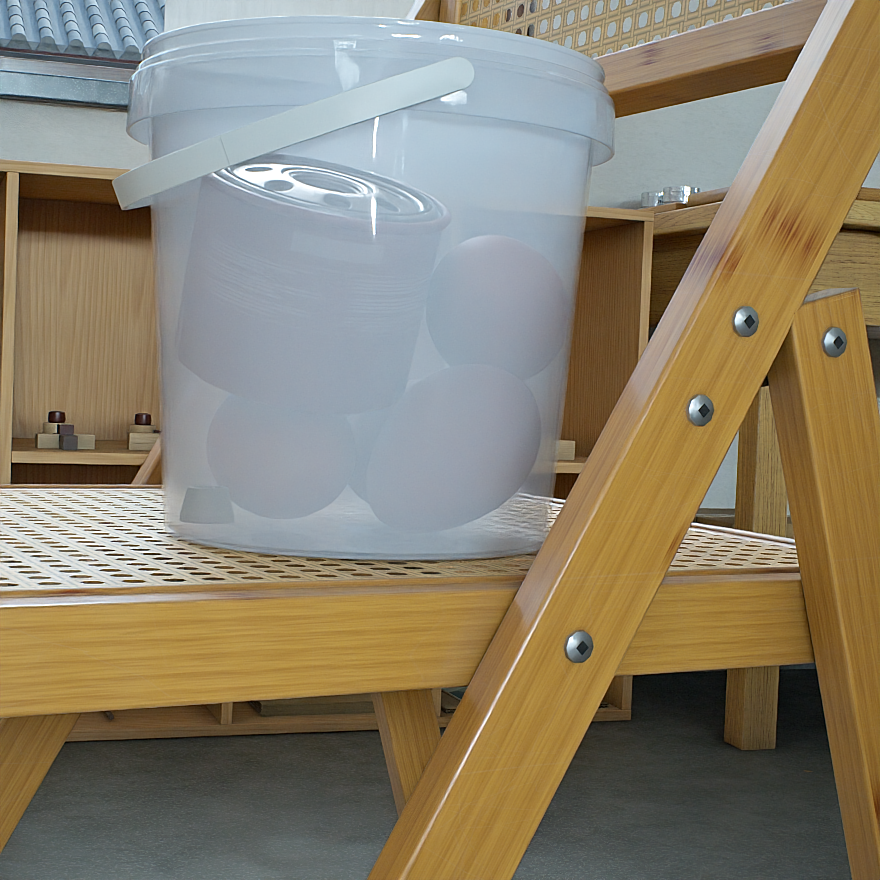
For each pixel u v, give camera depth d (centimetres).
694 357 51.7
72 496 79.6
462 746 48.8
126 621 45.3
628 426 51.1
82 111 244.8
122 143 247.1
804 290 53.8
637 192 276.6
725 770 213.9
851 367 55.0
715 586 55.4
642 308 238.9
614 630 50.9
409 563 57.6
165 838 173.3
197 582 50.4
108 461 214.0
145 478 87.9
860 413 55.3
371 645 49.1
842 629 55.6
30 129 242.4
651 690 267.0
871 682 56.3
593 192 273.9
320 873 163.4
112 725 218.0
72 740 214.4
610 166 274.7
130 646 45.4
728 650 55.8
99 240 245.8
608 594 50.7
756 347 52.9
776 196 52.9
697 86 73.5
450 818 48.4
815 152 53.6
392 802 191.4
